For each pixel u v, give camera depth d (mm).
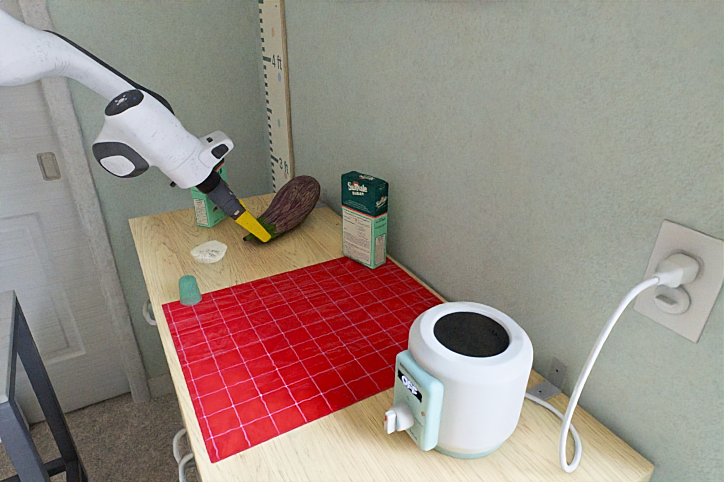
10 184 1330
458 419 497
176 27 1332
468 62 673
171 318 767
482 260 741
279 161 1468
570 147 557
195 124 1466
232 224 1093
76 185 1360
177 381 641
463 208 754
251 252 972
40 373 1164
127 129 757
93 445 1592
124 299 1567
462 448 516
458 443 513
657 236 485
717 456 484
